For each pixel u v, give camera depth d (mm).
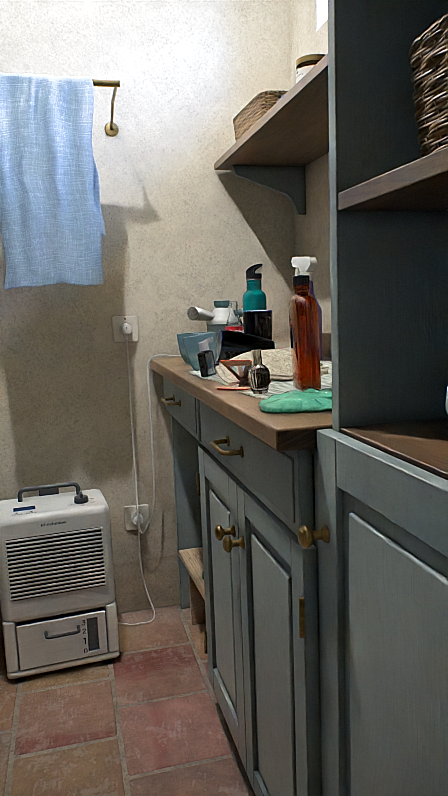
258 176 1989
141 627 2076
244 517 1164
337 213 789
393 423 845
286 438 838
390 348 833
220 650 1482
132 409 2089
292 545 911
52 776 1427
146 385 2090
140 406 2094
